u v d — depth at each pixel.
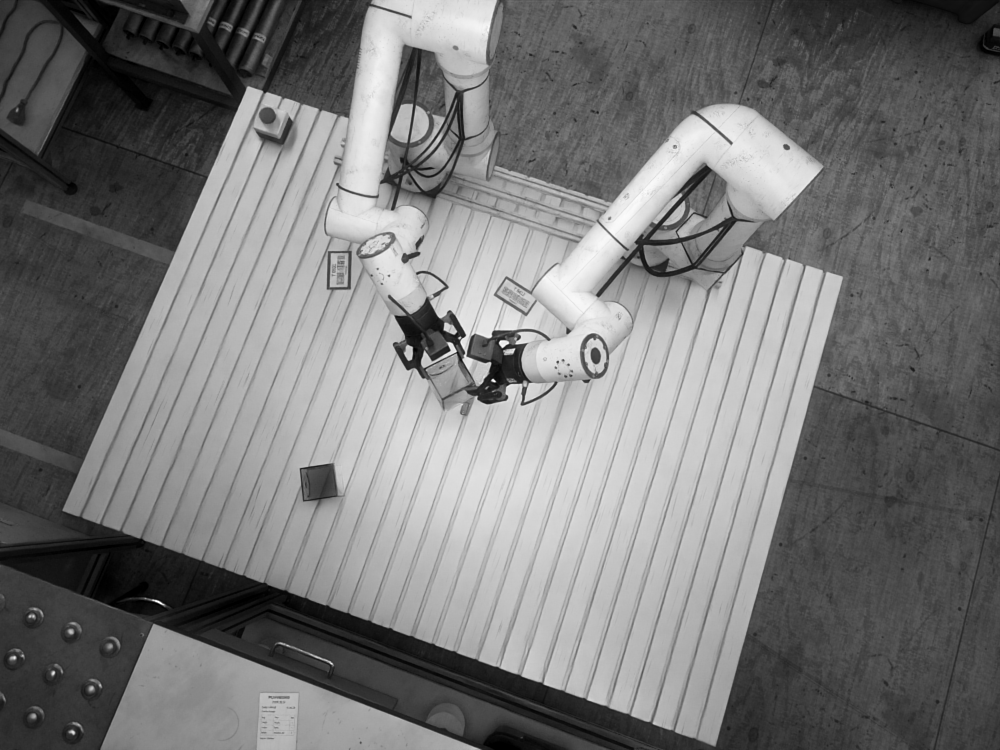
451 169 1.652
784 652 2.446
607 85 2.799
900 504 2.529
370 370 1.866
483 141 1.668
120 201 2.721
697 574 1.768
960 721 2.409
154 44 2.501
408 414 1.835
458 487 1.804
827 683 2.429
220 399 1.843
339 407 1.838
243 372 1.854
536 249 1.908
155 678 1.583
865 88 2.796
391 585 1.764
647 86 2.798
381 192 1.936
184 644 1.595
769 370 1.853
